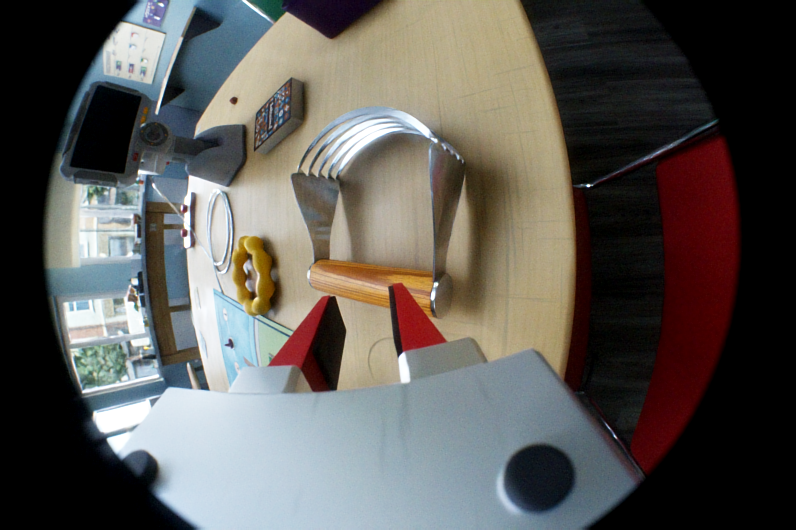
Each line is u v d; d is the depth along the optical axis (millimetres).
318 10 177
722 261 91
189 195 531
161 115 1950
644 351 516
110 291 2064
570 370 329
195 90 1966
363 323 197
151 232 1151
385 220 182
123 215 2294
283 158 263
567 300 115
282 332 267
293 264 250
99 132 158
